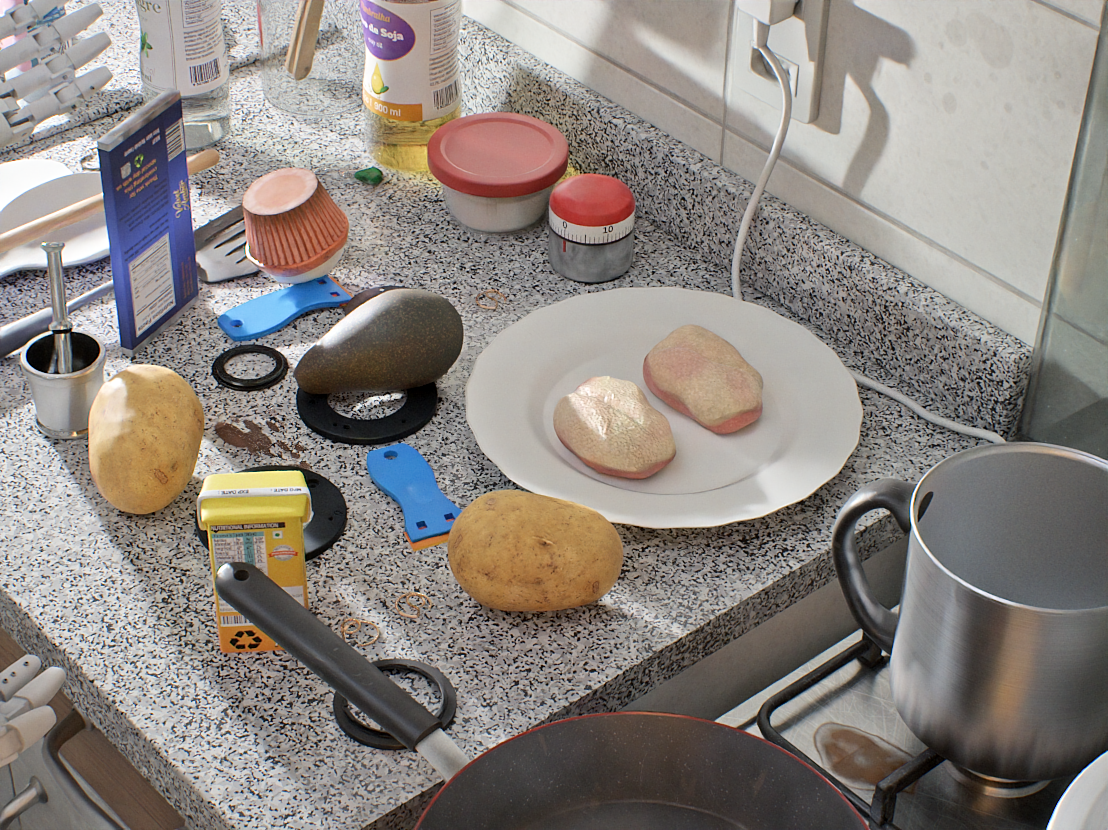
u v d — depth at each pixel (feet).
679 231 5.479
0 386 4.982
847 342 5.153
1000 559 4.251
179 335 5.149
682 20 5.267
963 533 4.189
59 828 5.120
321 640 3.964
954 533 4.177
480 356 4.974
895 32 4.746
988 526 4.197
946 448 4.872
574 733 3.892
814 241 5.106
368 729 4.140
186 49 5.619
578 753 3.901
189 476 4.606
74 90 4.674
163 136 4.913
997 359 4.793
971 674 3.881
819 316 5.194
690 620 4.421
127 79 6.087
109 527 4.609
